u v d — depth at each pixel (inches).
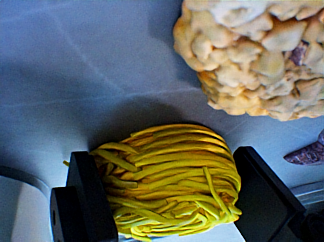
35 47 3.37
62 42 3.38
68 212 4.22
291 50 3.12
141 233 5.96
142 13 3.29
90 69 3.79
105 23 3.30
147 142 4.94
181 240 12.19
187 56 3.32
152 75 4.11
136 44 3.62
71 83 3.92
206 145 4.98
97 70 3.83
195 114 5.08
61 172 5.76
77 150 5.25
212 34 2.99
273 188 5.30
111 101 4.37
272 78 3.24
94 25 3.29
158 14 3.34
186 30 3.16
